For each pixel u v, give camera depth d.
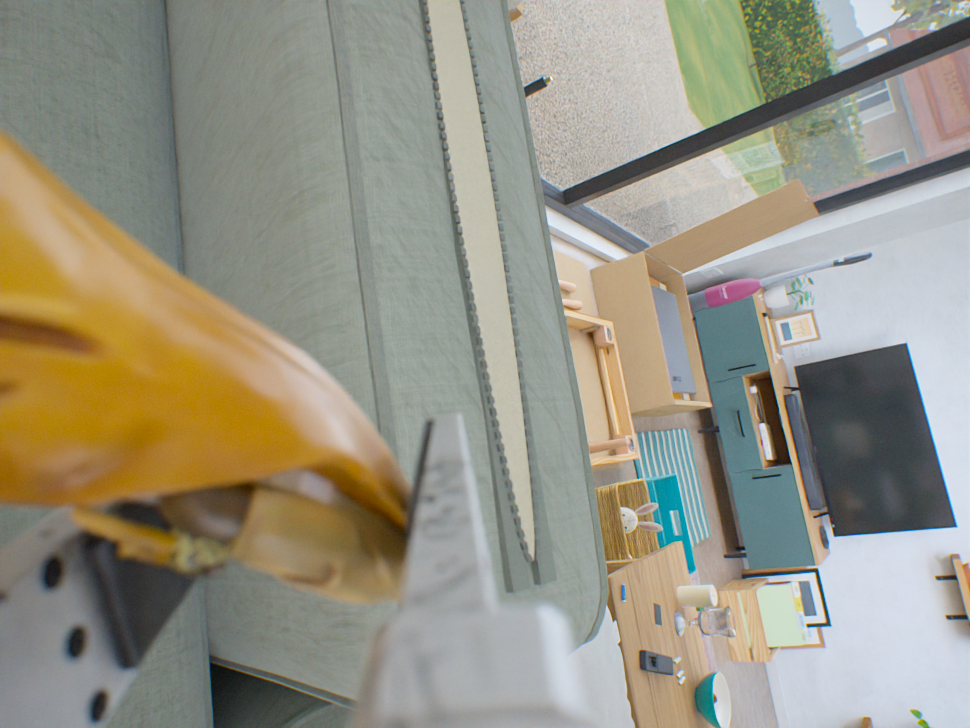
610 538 2.273
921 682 3.450
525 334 0.295
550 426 0.290
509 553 0.256
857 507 3.480
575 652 0.880
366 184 0.269
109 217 0.359
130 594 0.081
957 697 3.359
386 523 0.099
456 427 0.099
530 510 0.268
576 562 0.284
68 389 0.063
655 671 1.656
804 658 3.774
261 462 0.075
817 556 3.380
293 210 0.278
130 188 0.374
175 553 0.078
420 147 0.283
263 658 0.319
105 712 0.076
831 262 3.068
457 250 0.282
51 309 0.062
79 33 0.370
